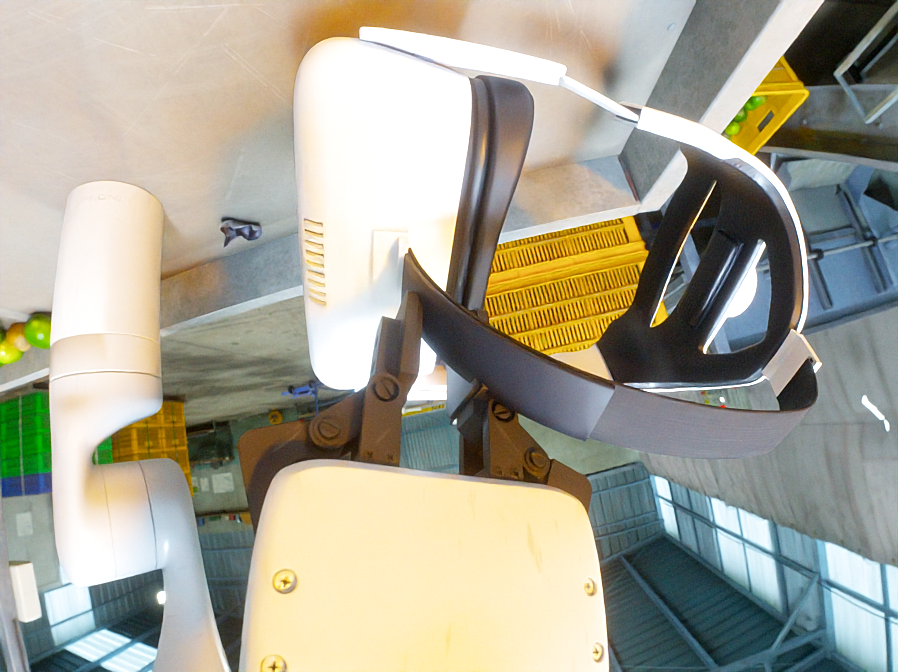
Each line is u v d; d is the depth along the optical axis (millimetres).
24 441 2469
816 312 1179
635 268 1001
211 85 224
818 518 2644
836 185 1239
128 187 280
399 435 114
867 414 2046
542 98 312
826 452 2474
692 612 4398
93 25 153
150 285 291
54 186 249
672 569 5693
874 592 2107
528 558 96
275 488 88
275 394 6053
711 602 4381
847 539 2297
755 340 1193
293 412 8203
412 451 7720
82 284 242
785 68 853
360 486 94
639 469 7281
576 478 138
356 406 121
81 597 5727
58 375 224
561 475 136
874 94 699
